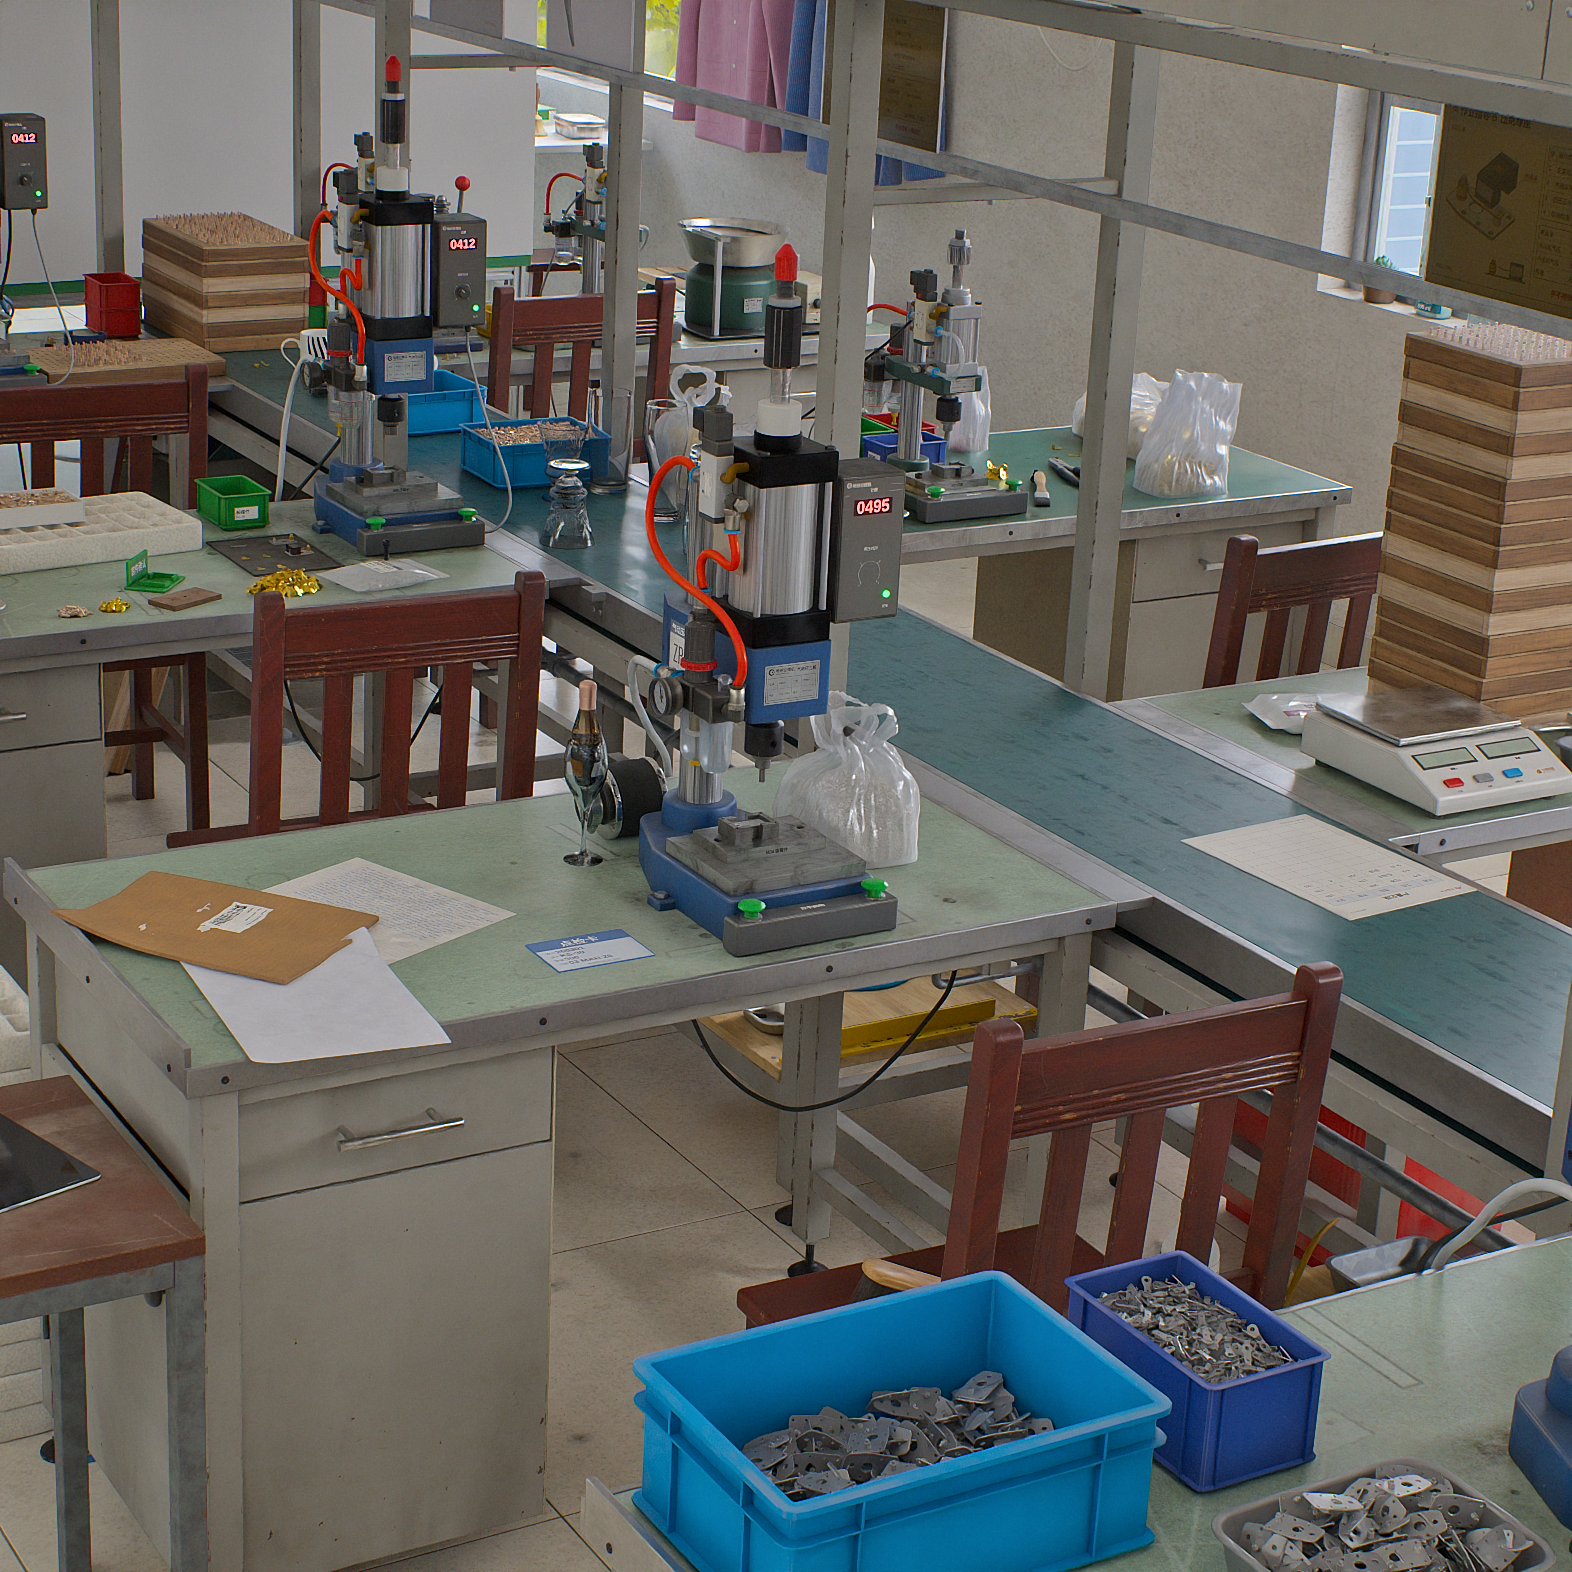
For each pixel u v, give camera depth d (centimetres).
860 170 399.0
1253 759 418.4
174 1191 327.7
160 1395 338.4
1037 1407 247.9
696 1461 228.4
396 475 505.0
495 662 649.7
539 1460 355.1
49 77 677.1
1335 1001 302.6
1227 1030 298.2
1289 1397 246.0
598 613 483.2
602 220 661.9
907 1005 469.6
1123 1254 304.9
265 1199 326.3
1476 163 333.6
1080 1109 293.2
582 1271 431.8
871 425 575.3
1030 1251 346.8
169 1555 343.2
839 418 409.0
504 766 435.7
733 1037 456.2
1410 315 687.2
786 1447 240.7
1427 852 395.2
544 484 542.7
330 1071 318.4
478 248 498.9
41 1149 320.3
